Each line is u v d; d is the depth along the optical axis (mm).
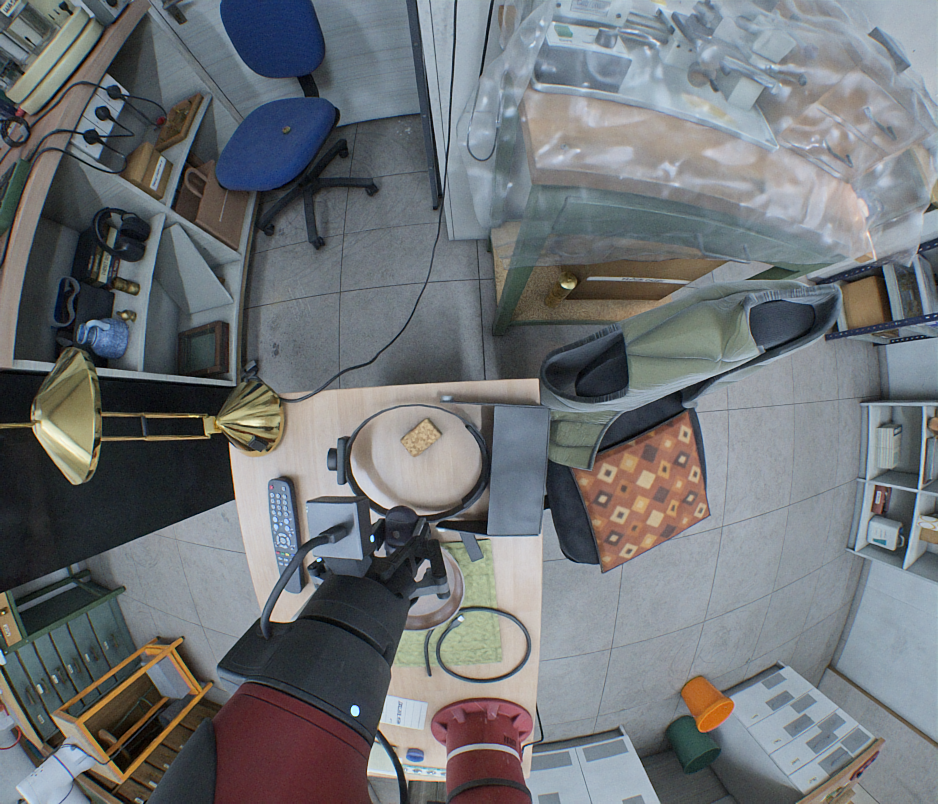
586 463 684
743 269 1189
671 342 272
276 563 429
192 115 576
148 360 864
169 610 1189
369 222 1189
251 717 78
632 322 311
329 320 1189
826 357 1189
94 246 477
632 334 304
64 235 423
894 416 1073
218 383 931
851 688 889
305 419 429
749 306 202
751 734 788
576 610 1189
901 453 1005
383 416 429
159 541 1189
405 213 1189
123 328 559
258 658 118
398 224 1189
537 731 1189
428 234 1189
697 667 1189
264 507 429
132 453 553
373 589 188
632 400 428
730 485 1189
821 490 1189
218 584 1189
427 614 417
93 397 104
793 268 422
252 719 77
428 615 416
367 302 1189
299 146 729
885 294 809
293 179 810
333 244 1189
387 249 1189
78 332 446
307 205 1066
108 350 522
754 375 1189
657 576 1189
